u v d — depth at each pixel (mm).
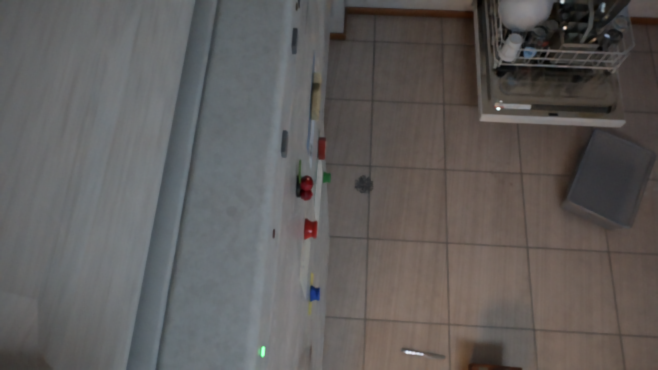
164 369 323
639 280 2060
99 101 228
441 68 2435
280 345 481
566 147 2275
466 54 2460
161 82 291
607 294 2043
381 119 2345
